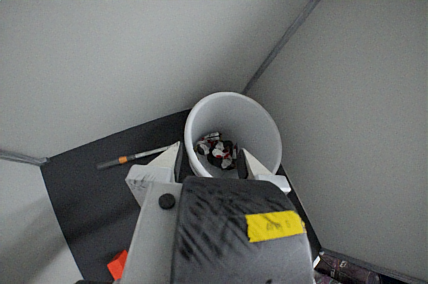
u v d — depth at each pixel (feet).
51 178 1.307
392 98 0.961
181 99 1.776
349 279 3.937
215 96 1.243
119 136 1.683
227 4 0.861
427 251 1.035
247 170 0.319
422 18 0.662
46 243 1.007
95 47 0.716
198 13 0.839
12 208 0.859
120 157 1.557
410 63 0.798
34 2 0.419
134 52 0.882
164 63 1.109
